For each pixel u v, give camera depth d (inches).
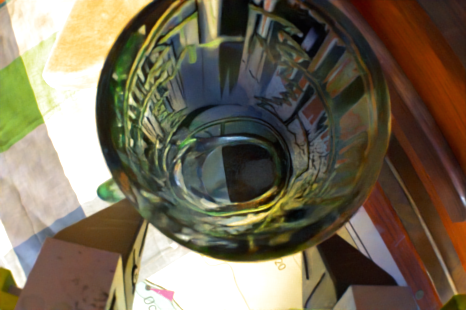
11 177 8.80
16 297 3.08
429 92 10.00
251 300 8.64
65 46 8.43
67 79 8.48
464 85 10.15
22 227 8.55
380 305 3.52
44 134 9.09
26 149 8.98
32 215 8.63
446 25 3.09
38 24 9.76
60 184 8.85
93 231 4.26
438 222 9.19
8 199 8.68
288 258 8.88
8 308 2.93
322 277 4.66
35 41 9.64
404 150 9.58
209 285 8.67
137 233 4.52
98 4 8.67
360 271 4.51
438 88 10.05
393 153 9.52
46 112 9.21
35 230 8.56
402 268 8.93
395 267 8.92
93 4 8.66
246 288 8.69
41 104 9.25
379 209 9.23
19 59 9.51
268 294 8.68
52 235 8.57
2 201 8.66
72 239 3.96
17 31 9.70
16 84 9.34
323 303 4.35
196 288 8.64
